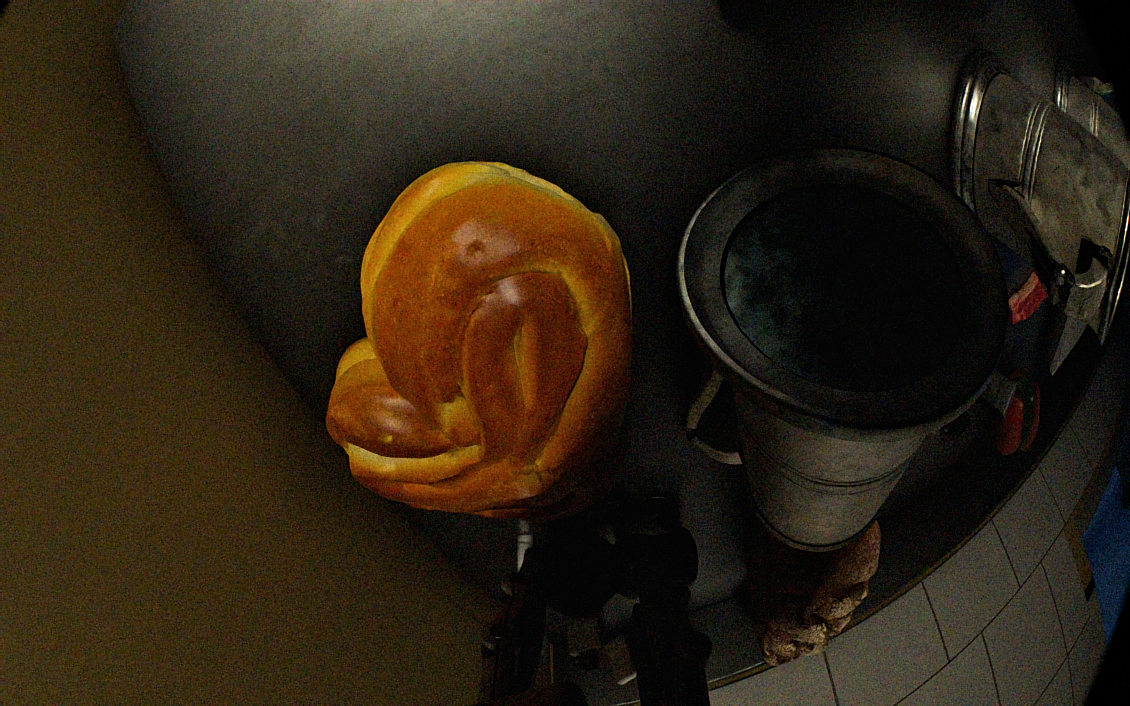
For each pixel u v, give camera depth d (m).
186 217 0.121
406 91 0.109
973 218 0.058
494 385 0.114
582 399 0.129
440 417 0.122
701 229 0.122
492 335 0.105
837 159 0.106
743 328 0.097
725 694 0.301
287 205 0.126
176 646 0.076
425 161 0.123
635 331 0.165
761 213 0.118
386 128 0.115
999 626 0.139
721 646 0.329
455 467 0.144
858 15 0.082
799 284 0.094
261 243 0.134
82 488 0.059
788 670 0.285
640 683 0.146
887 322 0.072
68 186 0.058
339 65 0.101
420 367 0.108
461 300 0.101
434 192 0.104
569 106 0.115
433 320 0.103
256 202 0.124
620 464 0.162
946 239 0.068
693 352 0.172
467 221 0.095
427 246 0.098
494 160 0.124
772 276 0.101
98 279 0.078
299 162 0.118
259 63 0.094
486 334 0.105
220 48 0.085
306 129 0.111
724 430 0.181
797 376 0.079
